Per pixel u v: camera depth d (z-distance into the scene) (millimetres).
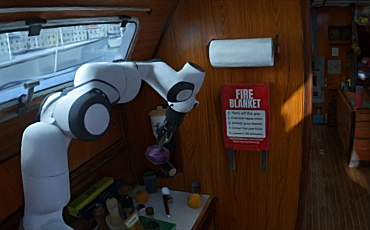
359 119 2822
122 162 1510
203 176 1335
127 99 756
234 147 1173
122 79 710
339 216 2224
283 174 1176
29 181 550
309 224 2209
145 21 1018
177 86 909
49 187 559
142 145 1422
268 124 1092
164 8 1095
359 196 2437
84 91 627
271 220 1261
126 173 1522
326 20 3989
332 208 2354
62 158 587
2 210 762
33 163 545
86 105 577
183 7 1141
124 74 719
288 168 1160
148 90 1318
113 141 1348
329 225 2141
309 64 1004
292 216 1213
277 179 1193
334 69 4055
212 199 1261
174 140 1322
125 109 1396
